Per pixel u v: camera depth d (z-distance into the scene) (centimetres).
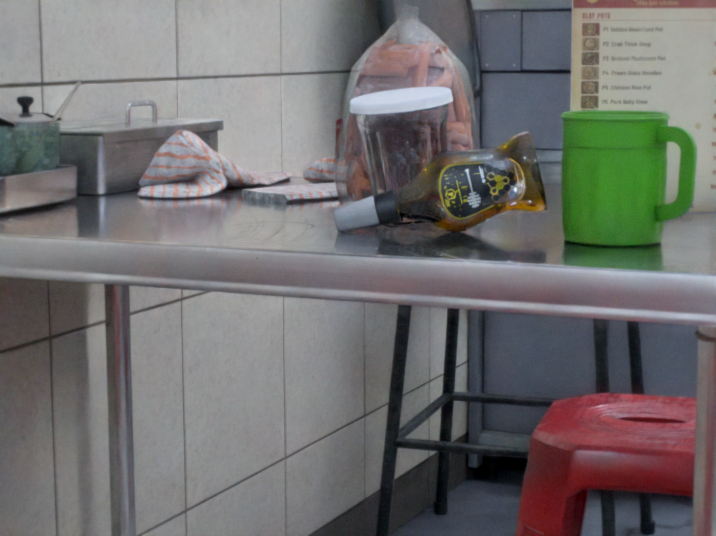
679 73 138.9
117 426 190.0
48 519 186.0
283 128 236.3
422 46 137.2
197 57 211.7
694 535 109.6
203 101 213.9
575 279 107.0
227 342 224.1
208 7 213.7
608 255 112.6
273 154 233.9
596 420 187.6
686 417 187.9
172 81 206.2
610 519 246.0
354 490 268.6
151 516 207.6
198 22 211.4
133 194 160.0
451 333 288.1
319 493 255.6
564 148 119.4
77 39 185.8
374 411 275.1
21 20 175.6
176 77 207.4
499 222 133.7
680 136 115.4
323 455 256.2
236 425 228.0
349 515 267.2
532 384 314.0
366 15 261.8
